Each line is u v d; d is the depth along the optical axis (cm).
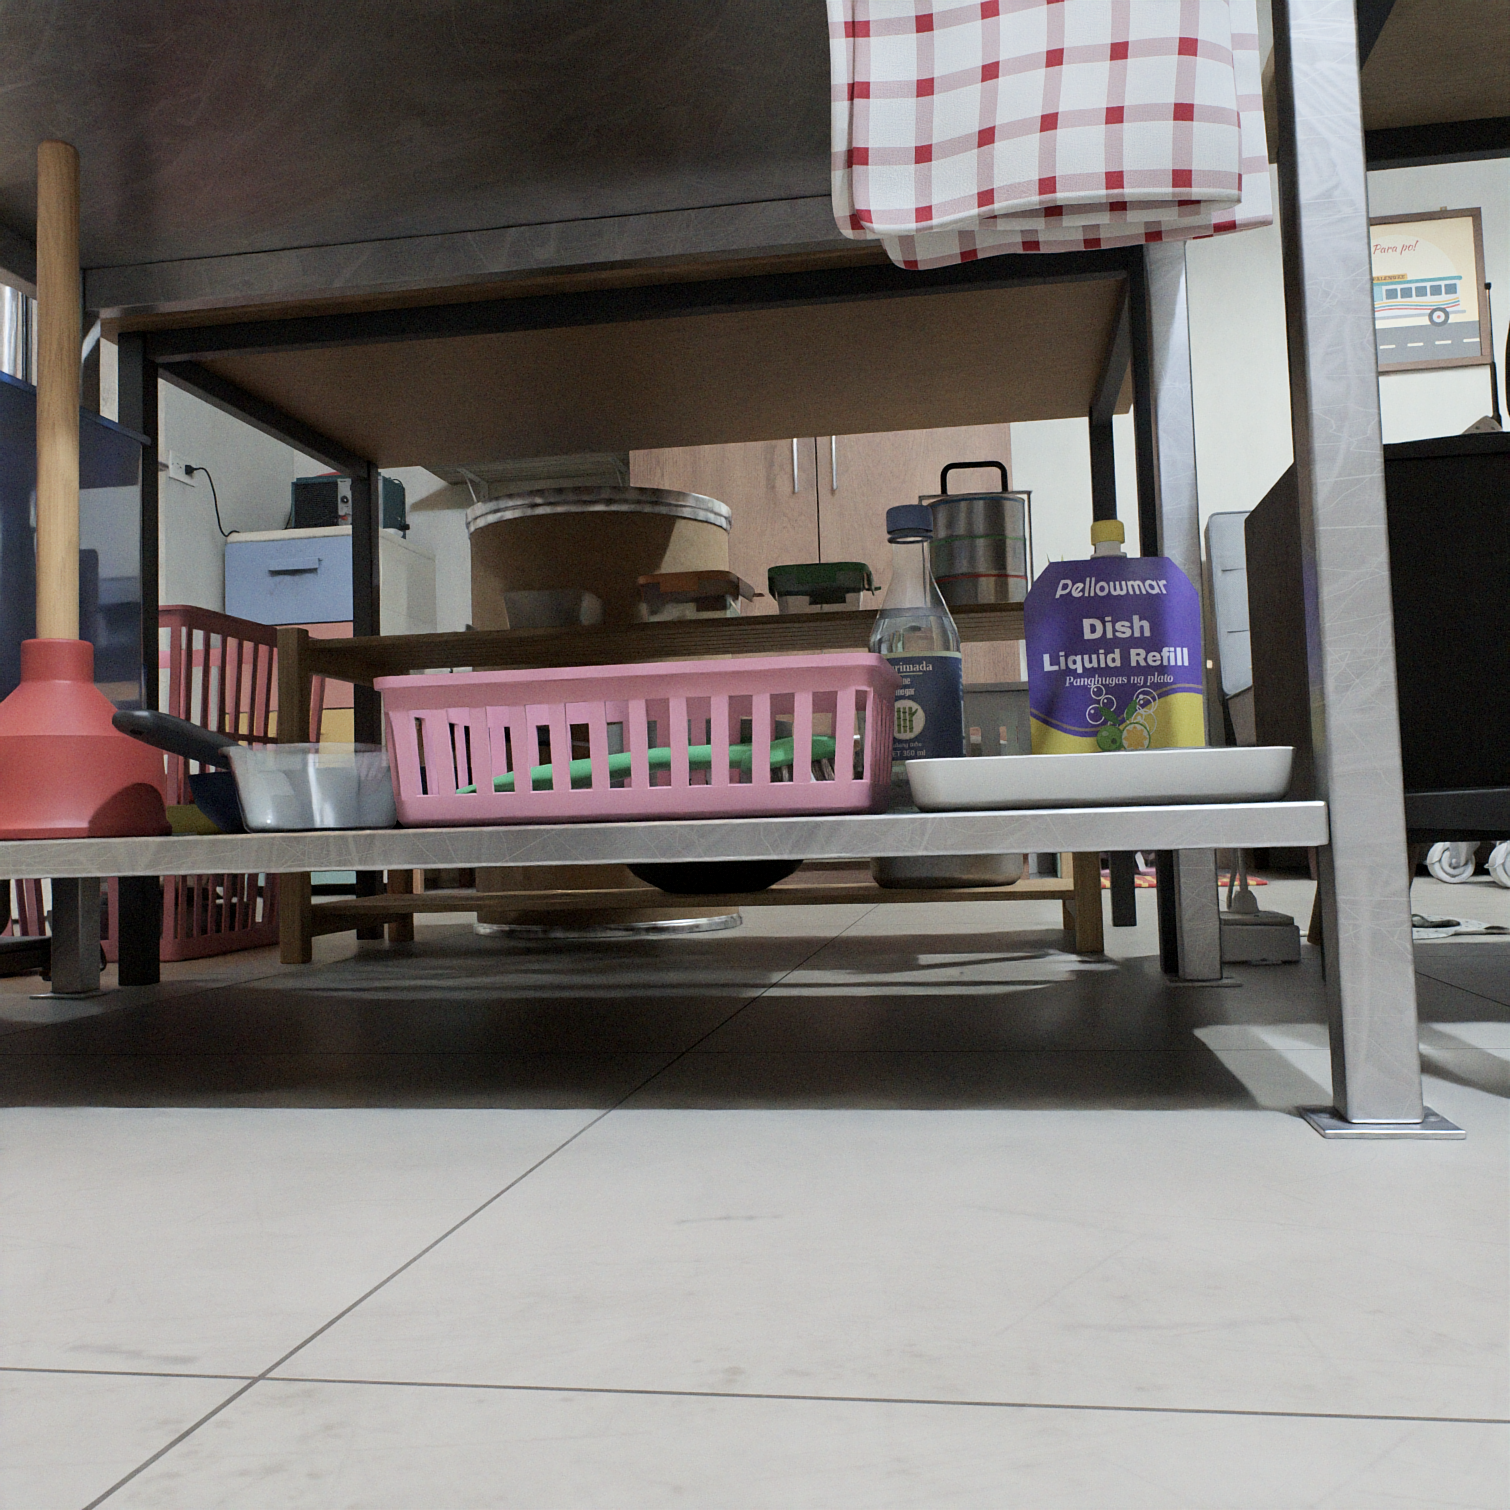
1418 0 112.7
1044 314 168.9
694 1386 41.1
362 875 220.9
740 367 185.0
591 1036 110.9
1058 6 69.9
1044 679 96.2
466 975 160.9
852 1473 35.3
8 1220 61.5
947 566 189.8
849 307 164.6
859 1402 39.6
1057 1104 79.6
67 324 93.6
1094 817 73.6
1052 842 73.8
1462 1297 46.6
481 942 208.2
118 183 135.5
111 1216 61.6
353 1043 110.9
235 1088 92.4
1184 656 95.4
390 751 82.8
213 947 197.9
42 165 93.9
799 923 227.8
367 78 118.1
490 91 120.7
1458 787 137.4
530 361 180.1
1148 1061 92.4
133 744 90.2
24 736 86.4
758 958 170.8
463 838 79.0
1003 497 188.9
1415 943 164.7
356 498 225.0
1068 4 69.8
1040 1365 41.9
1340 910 71.2
